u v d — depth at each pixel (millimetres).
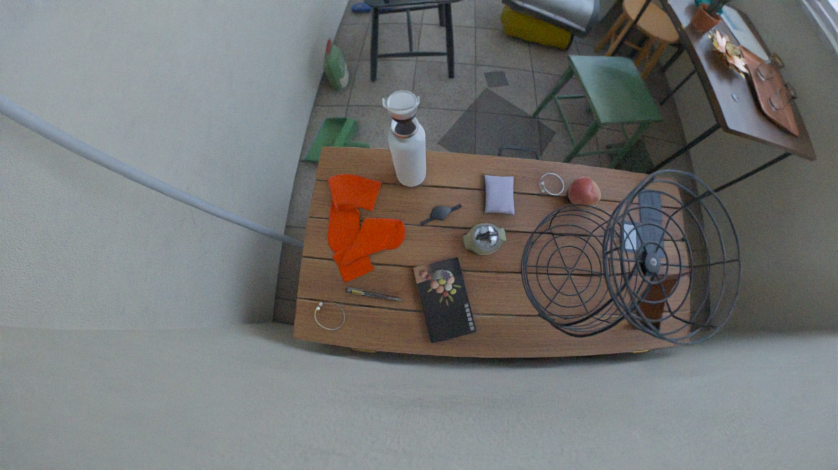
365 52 1461
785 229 730
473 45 1479
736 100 572
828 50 430
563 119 1126
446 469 219
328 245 715
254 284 976
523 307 680
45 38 189
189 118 601
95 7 263
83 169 326
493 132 1332
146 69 433
